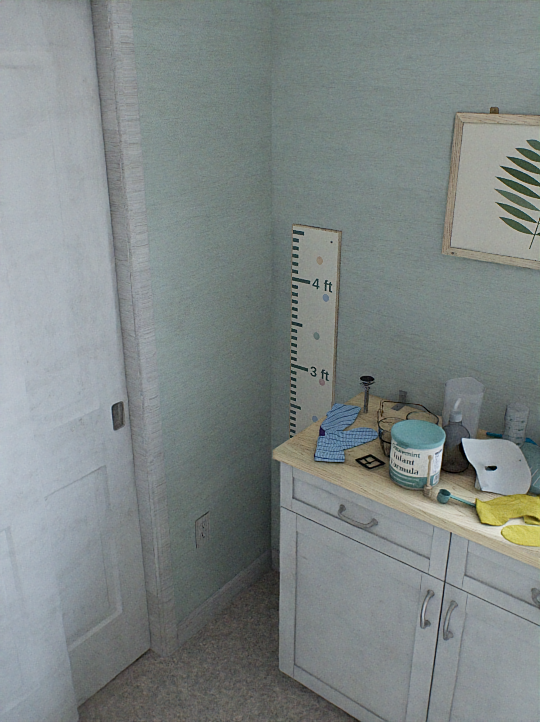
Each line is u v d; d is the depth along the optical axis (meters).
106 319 1.809
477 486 1.624
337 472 1.713
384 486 1.655
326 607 1.917
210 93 1.832
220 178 1.945
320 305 2.147
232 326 2.156
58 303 1.679
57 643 1.910
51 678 1.925
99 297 1.772
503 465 1.663
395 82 1.777
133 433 1.986
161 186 1.777
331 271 2.080
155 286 1.849
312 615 1.967
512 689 1.595
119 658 2.205
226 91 1.877
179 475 2.132
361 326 2.089
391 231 1.922
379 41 1.769
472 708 1.692
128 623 2.197
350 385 2.189
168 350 1.952
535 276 1.708
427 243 1.864
